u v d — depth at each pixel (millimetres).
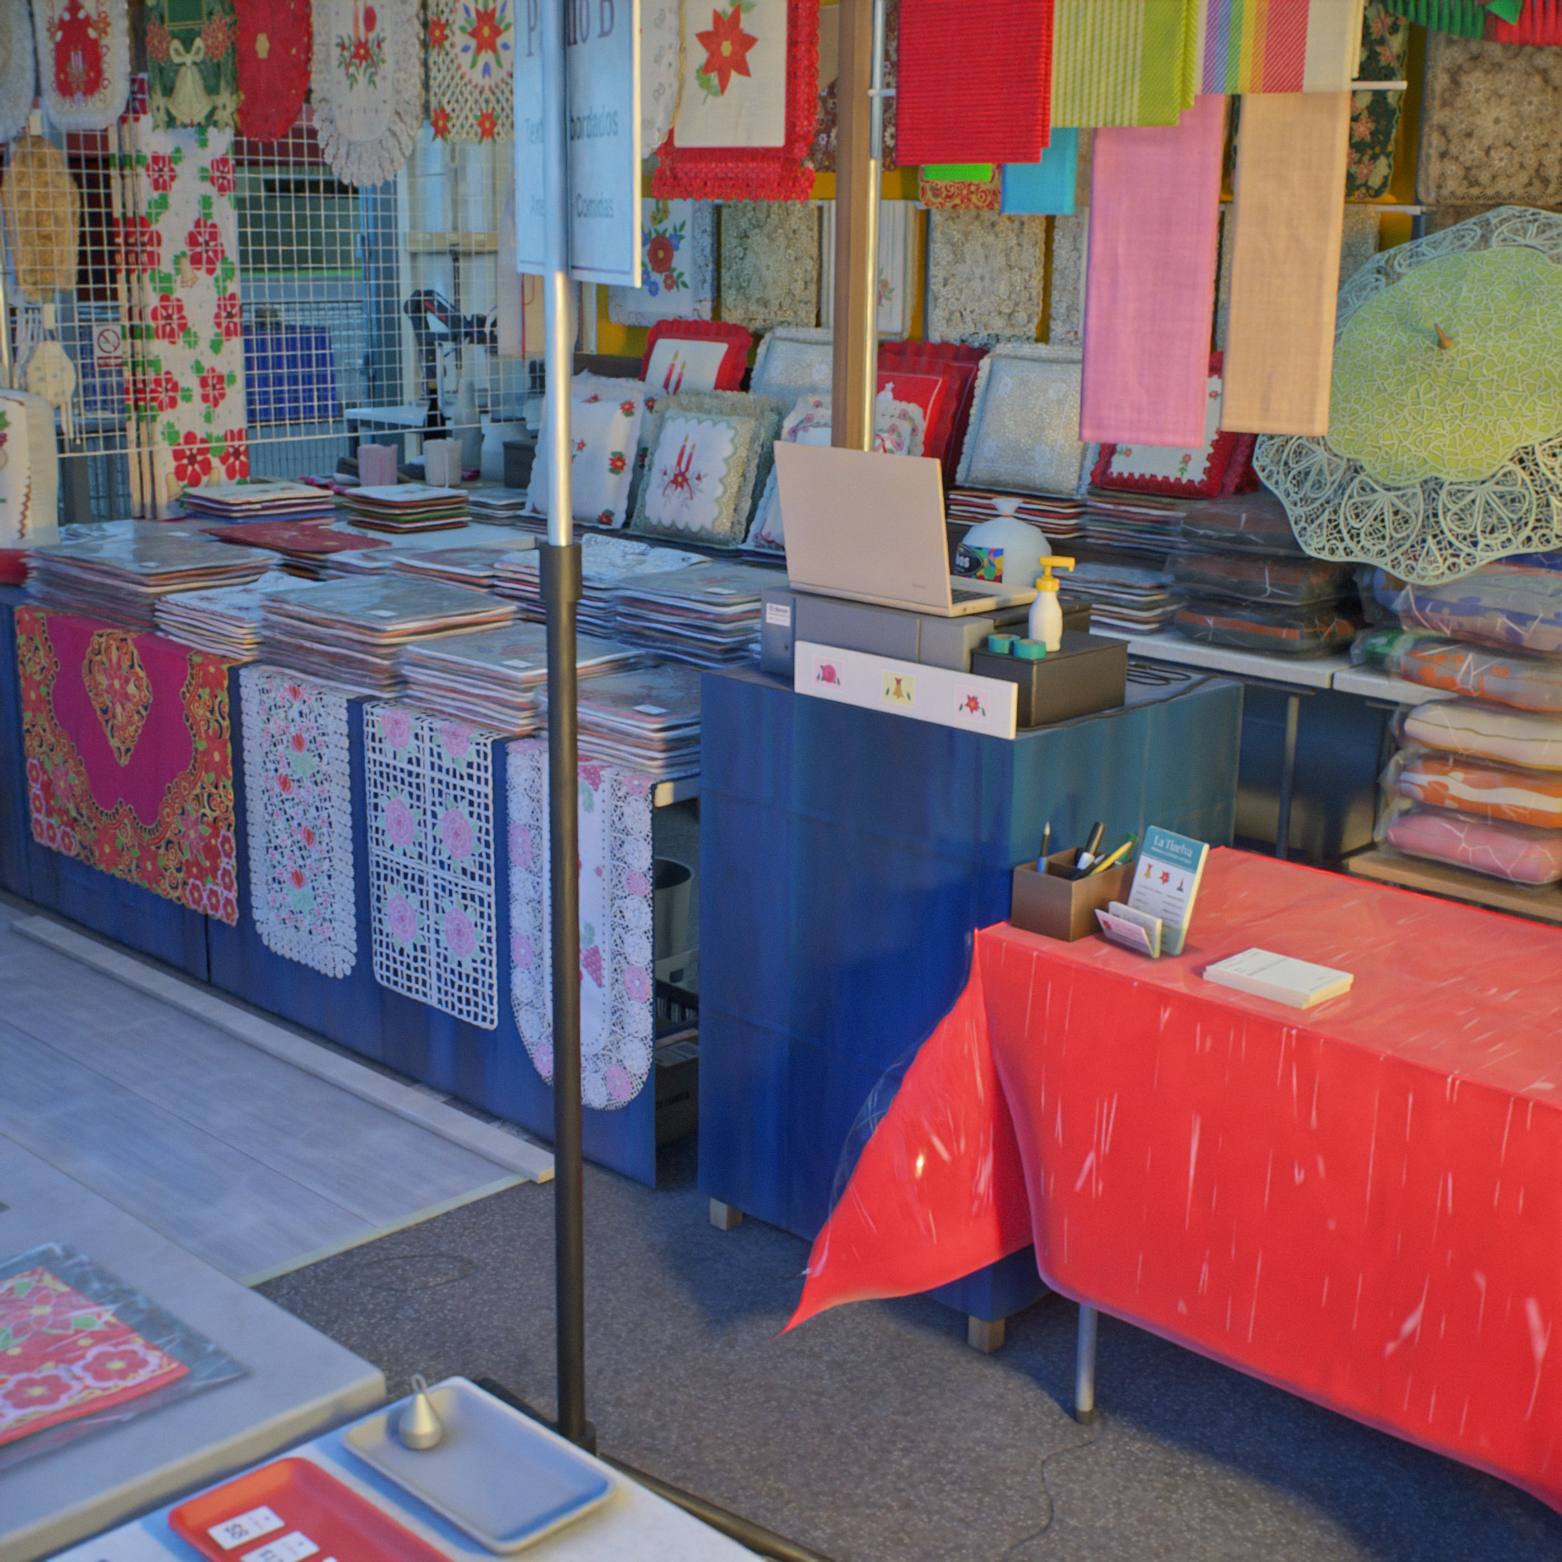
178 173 5981
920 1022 3231
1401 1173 2522
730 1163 3587
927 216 6316
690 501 5886
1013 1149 3007
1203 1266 2733
